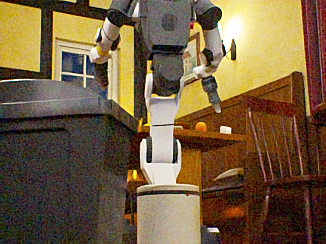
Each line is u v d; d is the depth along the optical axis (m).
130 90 5.776
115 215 1.347
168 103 2.790
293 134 3.585
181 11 2.641
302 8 3.649
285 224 3.414
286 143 3.357
